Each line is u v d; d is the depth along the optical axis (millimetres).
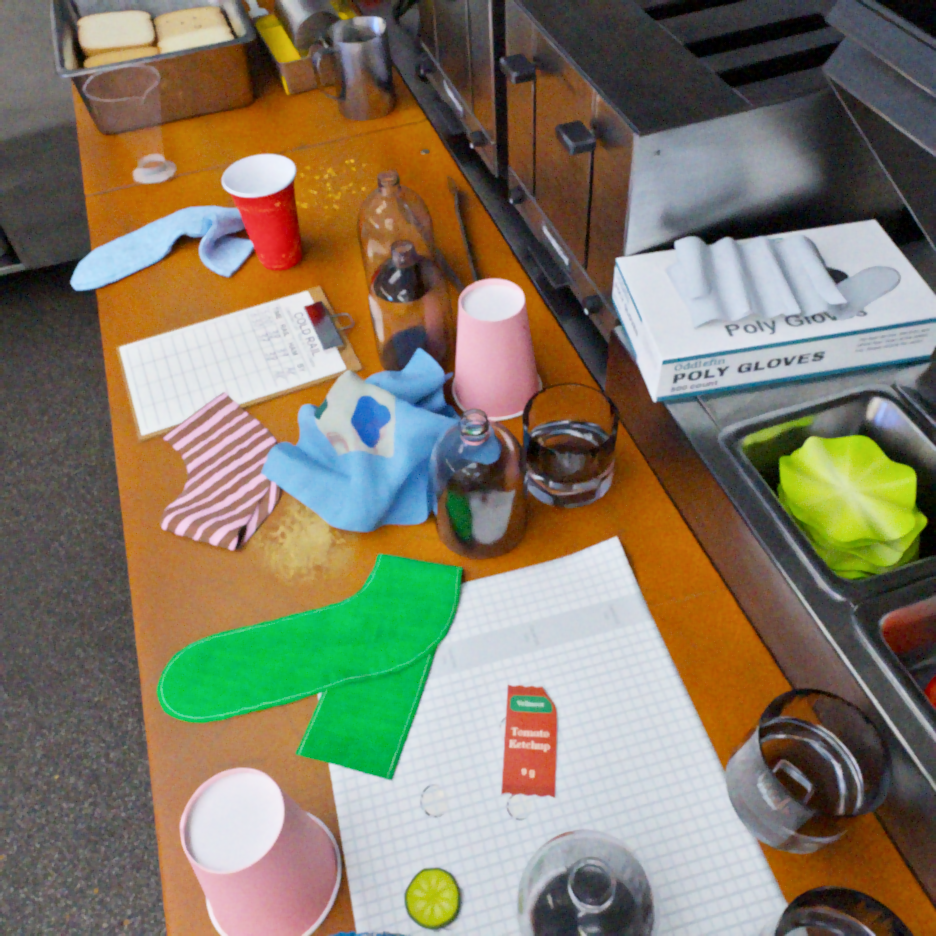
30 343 2327
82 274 1035
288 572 753
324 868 570
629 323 779
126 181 1167
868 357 741
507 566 745
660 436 764
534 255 975
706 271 746
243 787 528
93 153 1217
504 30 963
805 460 711
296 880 534
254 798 524
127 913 1414
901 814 570
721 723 647
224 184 948
